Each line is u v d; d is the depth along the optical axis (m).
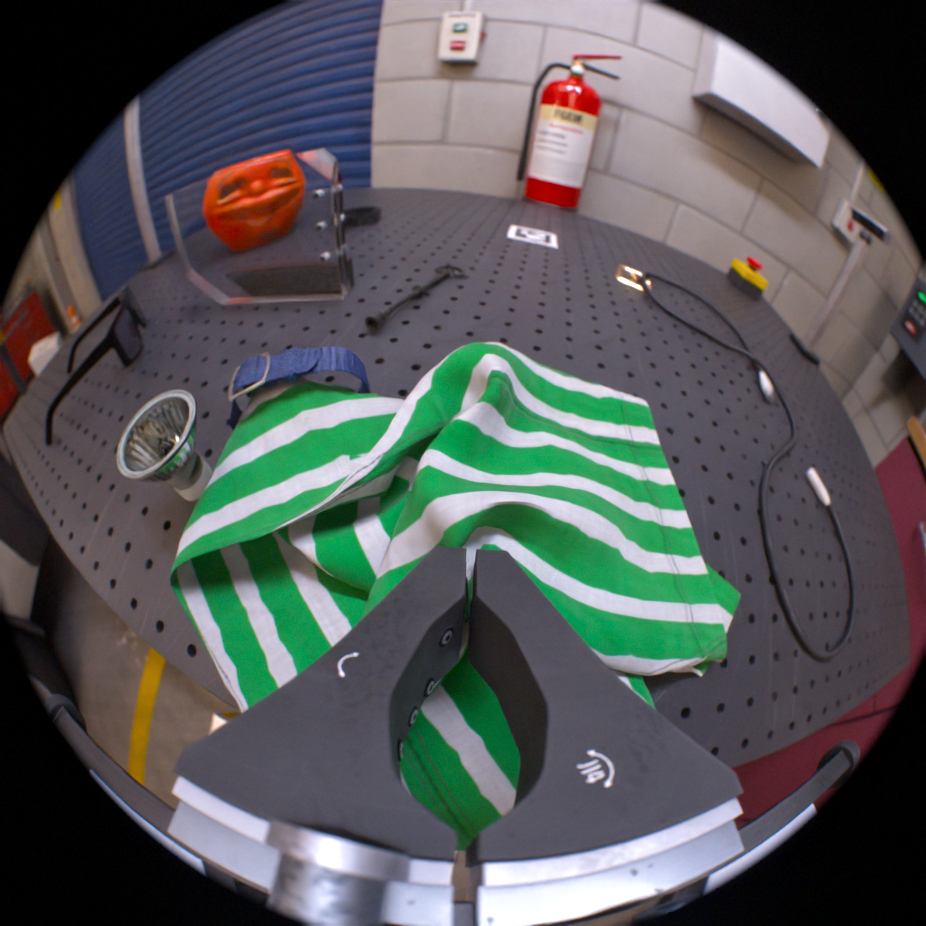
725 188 0.532
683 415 0.219
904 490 0.256
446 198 0.531
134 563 0.113
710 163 0.493
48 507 0.107
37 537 0.342
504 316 0.262
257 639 0.108
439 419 0.144
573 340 0.254
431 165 0.722
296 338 0.225
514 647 0.062
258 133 0.670
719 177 0.514
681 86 0.332
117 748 0.311
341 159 0.802
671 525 0.159
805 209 0.429
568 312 0.287
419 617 0.065
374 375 0.206
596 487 0.148
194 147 0.646
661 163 0.558
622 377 0.234
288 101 0.576
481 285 0.293
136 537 0.121
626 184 0.647
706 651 0.100
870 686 0.078
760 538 0.163
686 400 0.230
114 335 0.158
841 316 0.603
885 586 0.134
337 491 0.115
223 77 0.381
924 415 0.286
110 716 0.379
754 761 0.380
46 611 0.443
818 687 0.097
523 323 0.259
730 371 0.274
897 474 0.284
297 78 0.497
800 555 0.157
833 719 0.077
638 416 0.201
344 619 0.116
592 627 0.097
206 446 0.162
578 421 0.194
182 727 0.494
